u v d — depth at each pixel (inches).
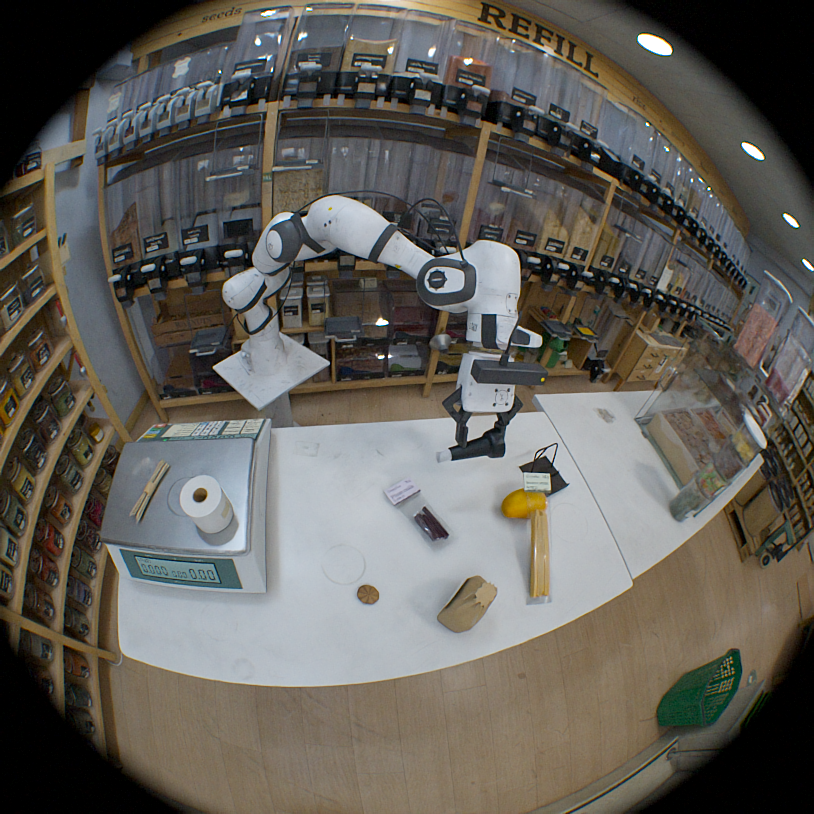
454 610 16.63
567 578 21.89
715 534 59.81
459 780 22.31
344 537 22.70
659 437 34.62
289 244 23.39
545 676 37.98
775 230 41.62
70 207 20.80
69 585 24.31
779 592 34.48
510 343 17.29
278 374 43.08
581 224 55.00
